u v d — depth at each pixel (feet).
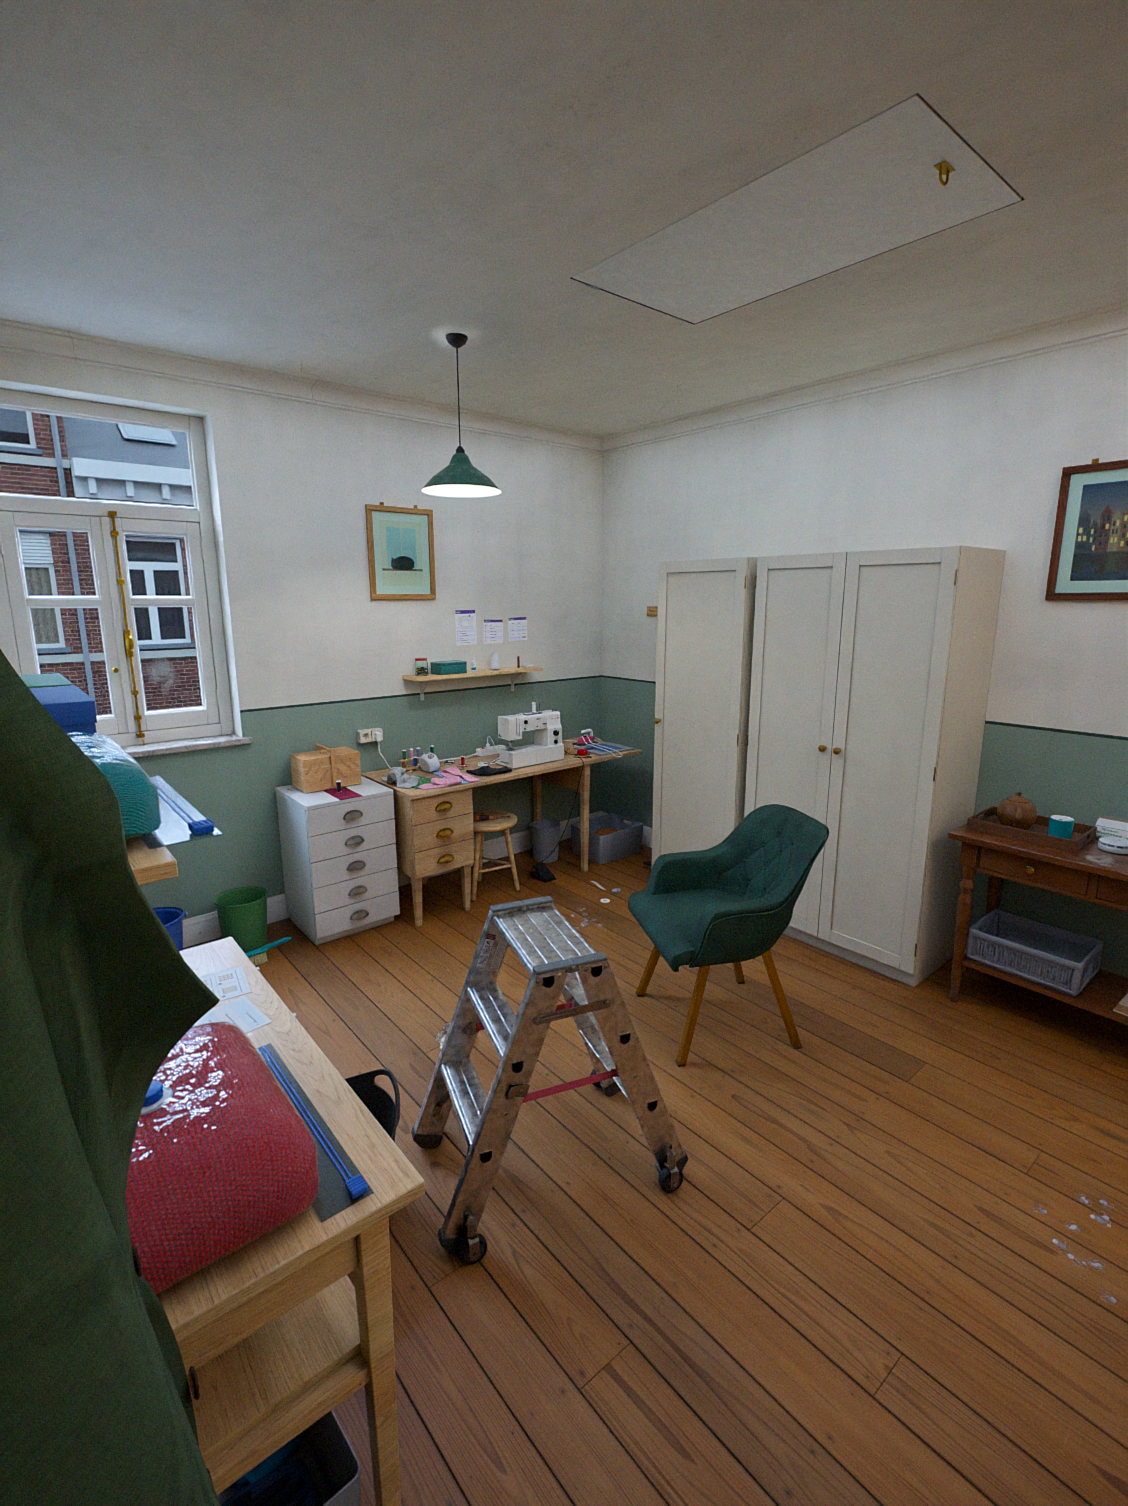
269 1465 4.550
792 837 9.071
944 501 10.397
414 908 12.190
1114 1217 6.453
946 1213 6.500
